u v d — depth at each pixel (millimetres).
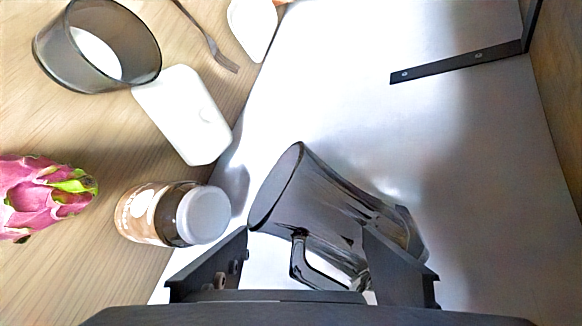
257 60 576
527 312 197
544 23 262
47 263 286
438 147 293
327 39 542
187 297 73
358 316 56
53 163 236
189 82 373
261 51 599
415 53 394
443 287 223
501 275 213
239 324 53
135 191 329
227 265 111
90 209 315
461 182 262
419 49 394
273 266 307
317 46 546
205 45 472
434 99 331
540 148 250
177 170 408
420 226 256
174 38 420
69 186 224
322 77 476
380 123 350
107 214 328
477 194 250
